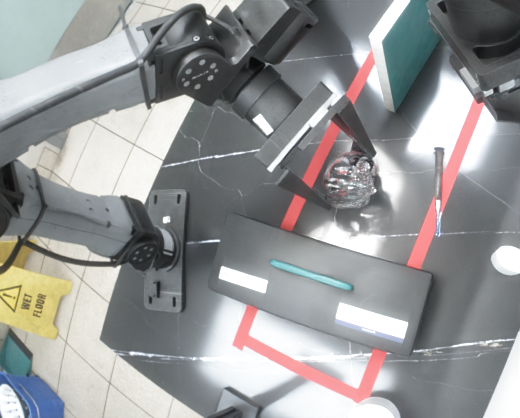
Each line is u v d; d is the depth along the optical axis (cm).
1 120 19.0
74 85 24.0
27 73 21.7
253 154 61.9
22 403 89.6
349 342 55.5
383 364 54.8
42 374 114.3
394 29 47.5
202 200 59.9
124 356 52.7
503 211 60.6
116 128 144.2
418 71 65.0
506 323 56.7
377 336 50.8
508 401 44.9
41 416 94.7
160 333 54.2
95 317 124.1
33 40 111.0
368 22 68.2
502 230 60.0
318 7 69.0
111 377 118.5
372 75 65.6
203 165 61.3
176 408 117.8
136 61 26.7
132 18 159.1
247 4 37.3
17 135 21.0
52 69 23.2
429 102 64.6
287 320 55.9
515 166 62.4
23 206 25.3
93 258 130.0
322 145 62.5
